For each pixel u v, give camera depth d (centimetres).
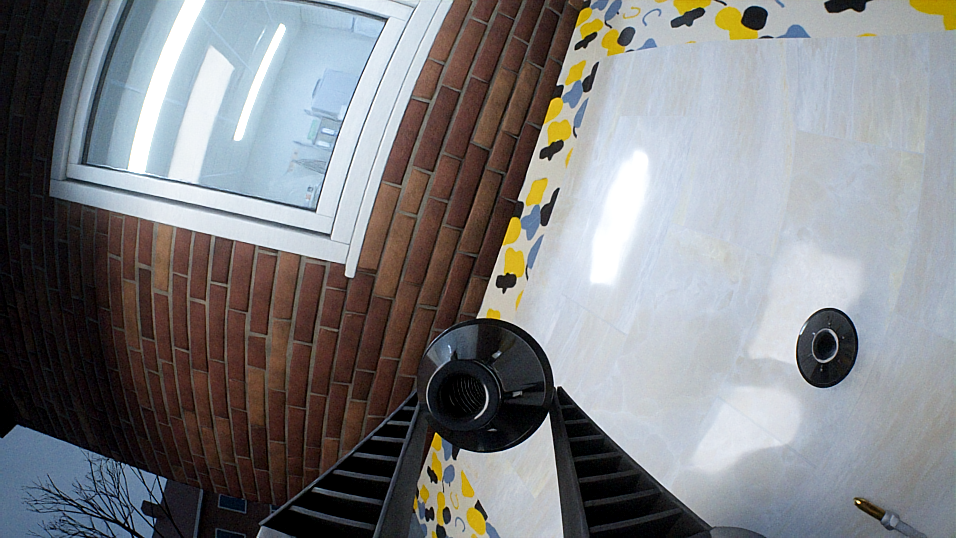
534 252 66.6
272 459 86.9
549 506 46.8
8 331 30.2
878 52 10.7
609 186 51.4
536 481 51.3
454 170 82.4
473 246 91.1
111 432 56.8
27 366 35.3
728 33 29.7
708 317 33.0
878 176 13.7
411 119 74.2
